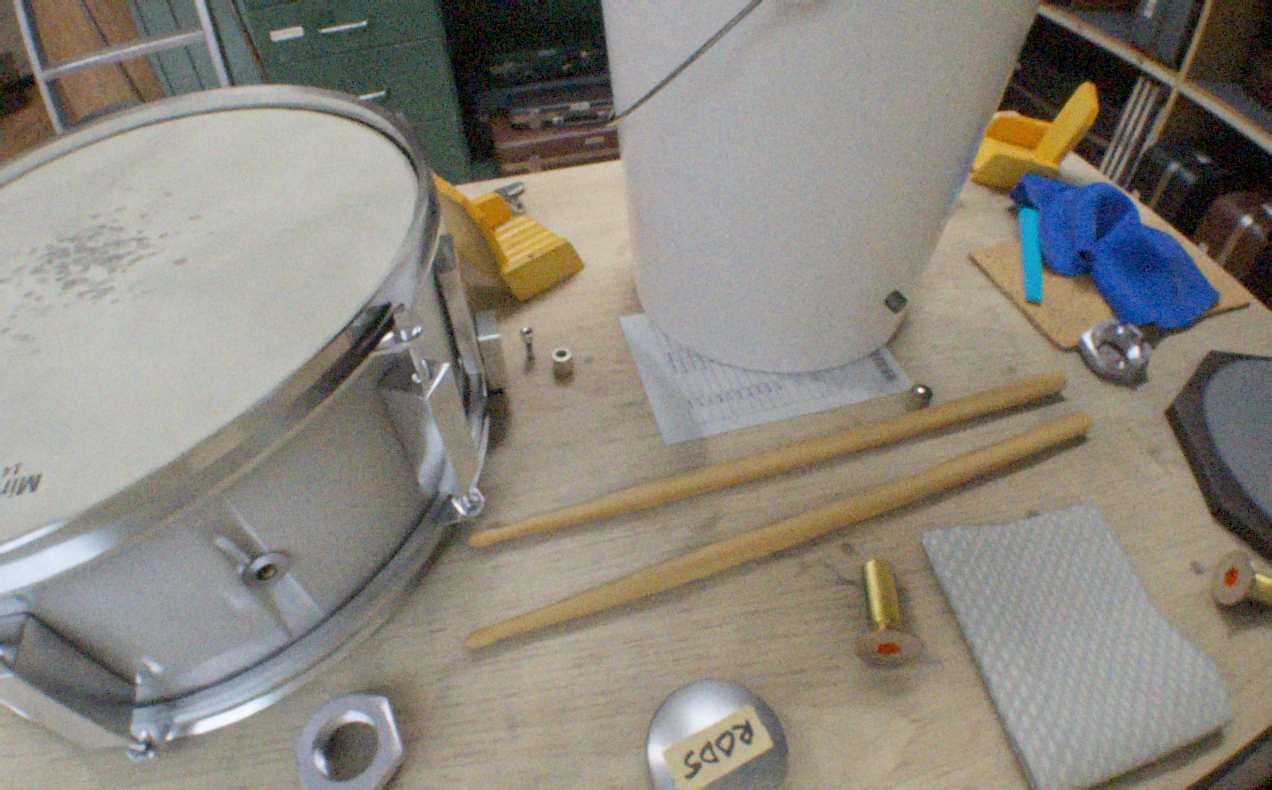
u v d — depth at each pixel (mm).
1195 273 488
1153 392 423
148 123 419
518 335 482
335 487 277
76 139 400
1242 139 1423
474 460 336
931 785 271
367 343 261
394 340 262
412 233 283
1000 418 413
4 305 283
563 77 1946
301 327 261
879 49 273
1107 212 503
